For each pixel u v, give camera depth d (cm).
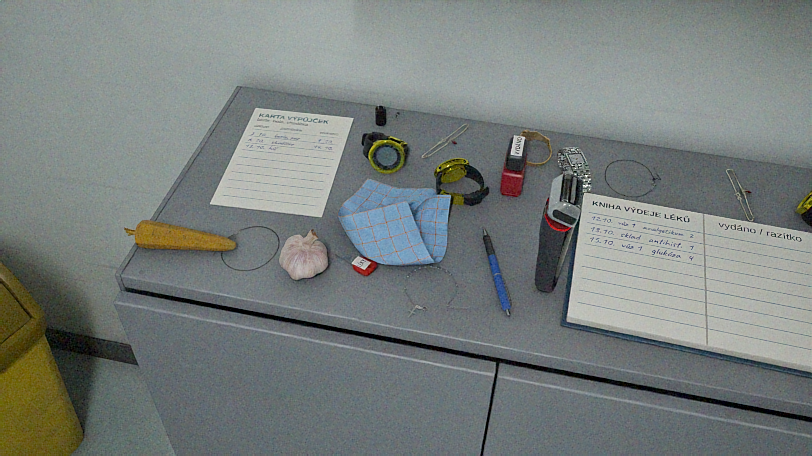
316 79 114.5
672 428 82.5
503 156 105.5
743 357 81.5
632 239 92.5
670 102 104.0
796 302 85.9
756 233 93.5
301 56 112.2
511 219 96.7
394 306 86.5
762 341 82.0
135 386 183.1
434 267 90.6
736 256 90.8
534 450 92.0
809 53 94.8
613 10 96.6
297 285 88.6
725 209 98.5
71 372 185.6
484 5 100.0
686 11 94.5
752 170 104.1
